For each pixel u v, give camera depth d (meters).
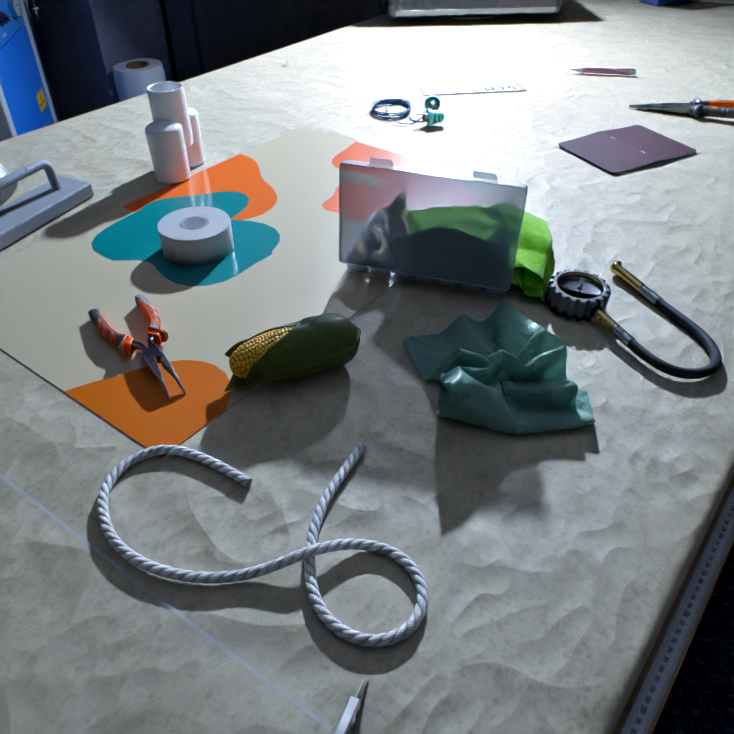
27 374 0.744
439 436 0.669
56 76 2.783
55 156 1.201
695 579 0.609
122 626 0.518
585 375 0.739
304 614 0.524
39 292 0.867
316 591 0.529
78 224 1.008
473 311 0.832
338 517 0.594
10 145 1.240
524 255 0.846
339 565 0.557
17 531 0.585
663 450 0.653
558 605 0.528
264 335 0.705
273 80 1.517
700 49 1.684
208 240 0.897
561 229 0.987
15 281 0.887
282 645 0.505
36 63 2.329
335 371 0.746
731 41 1.739
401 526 0.586
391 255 0.845
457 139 1.250
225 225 0.920
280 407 0.702
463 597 0.534
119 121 1.329
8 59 2.082
